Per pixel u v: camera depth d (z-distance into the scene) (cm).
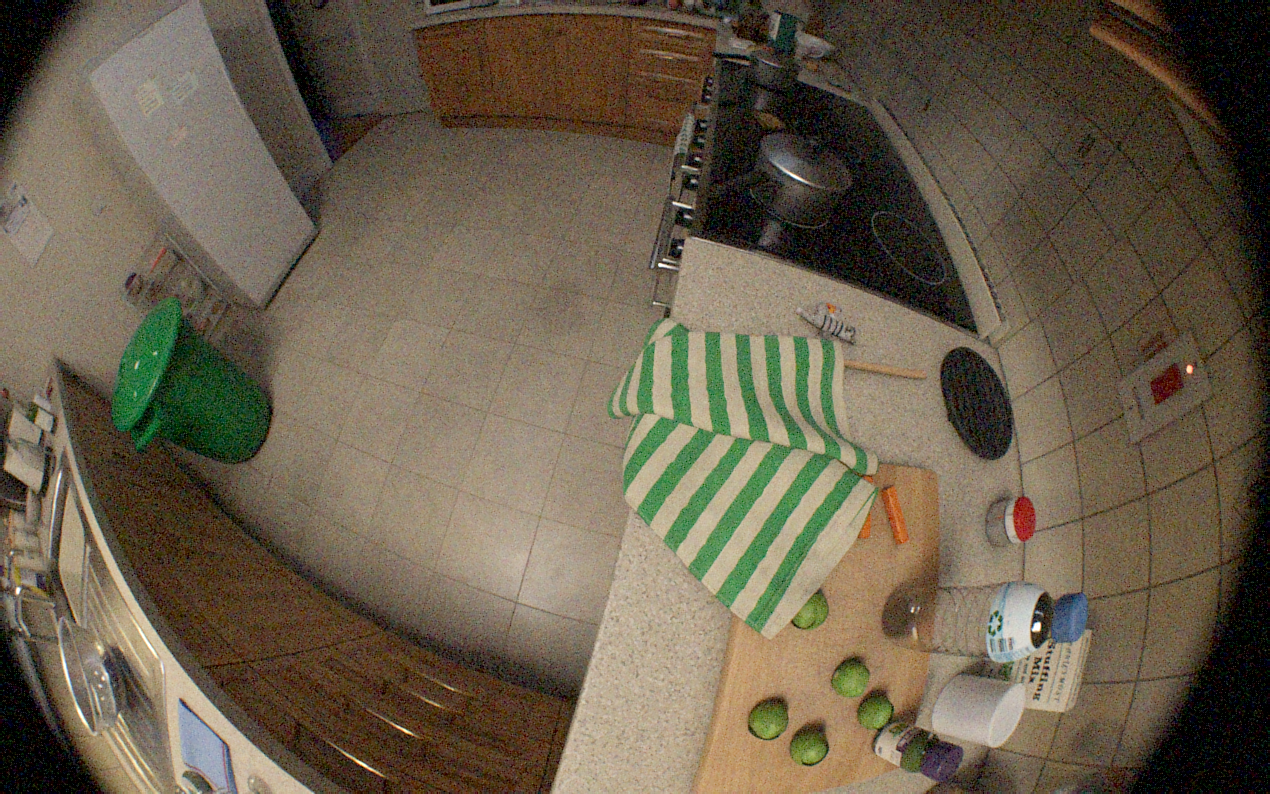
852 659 24.0
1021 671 16.0
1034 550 26.4
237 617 41.9
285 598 65.1
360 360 138.7
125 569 19.8
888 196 59.4
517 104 197.3
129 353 54.0
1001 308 41.7
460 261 163.5
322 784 16.2
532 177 193.9
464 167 199.9
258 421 112.2
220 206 98.8
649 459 34.2
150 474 63.1
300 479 114.1
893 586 26.9
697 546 30.5
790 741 20.6
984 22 28.7
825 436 32.4
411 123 235.4
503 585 105.6
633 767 21.5
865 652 24.1
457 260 163.8
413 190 190.3
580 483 122.0
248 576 61.8
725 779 19.2
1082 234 22.6
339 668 49.7
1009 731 11.0
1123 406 15.7
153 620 18.0
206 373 82.9
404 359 139.7
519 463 124.0
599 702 24.6
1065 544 21.1
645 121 194.1
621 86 175.8
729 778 19.2
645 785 20.4
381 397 131.9
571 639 99.0
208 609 35.9
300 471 115.5
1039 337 33.5
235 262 118.7
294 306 151.1
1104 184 15.7
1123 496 13.4
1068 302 27.0
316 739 25.8
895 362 41.0
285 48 357.0
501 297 154.4
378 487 116.4
